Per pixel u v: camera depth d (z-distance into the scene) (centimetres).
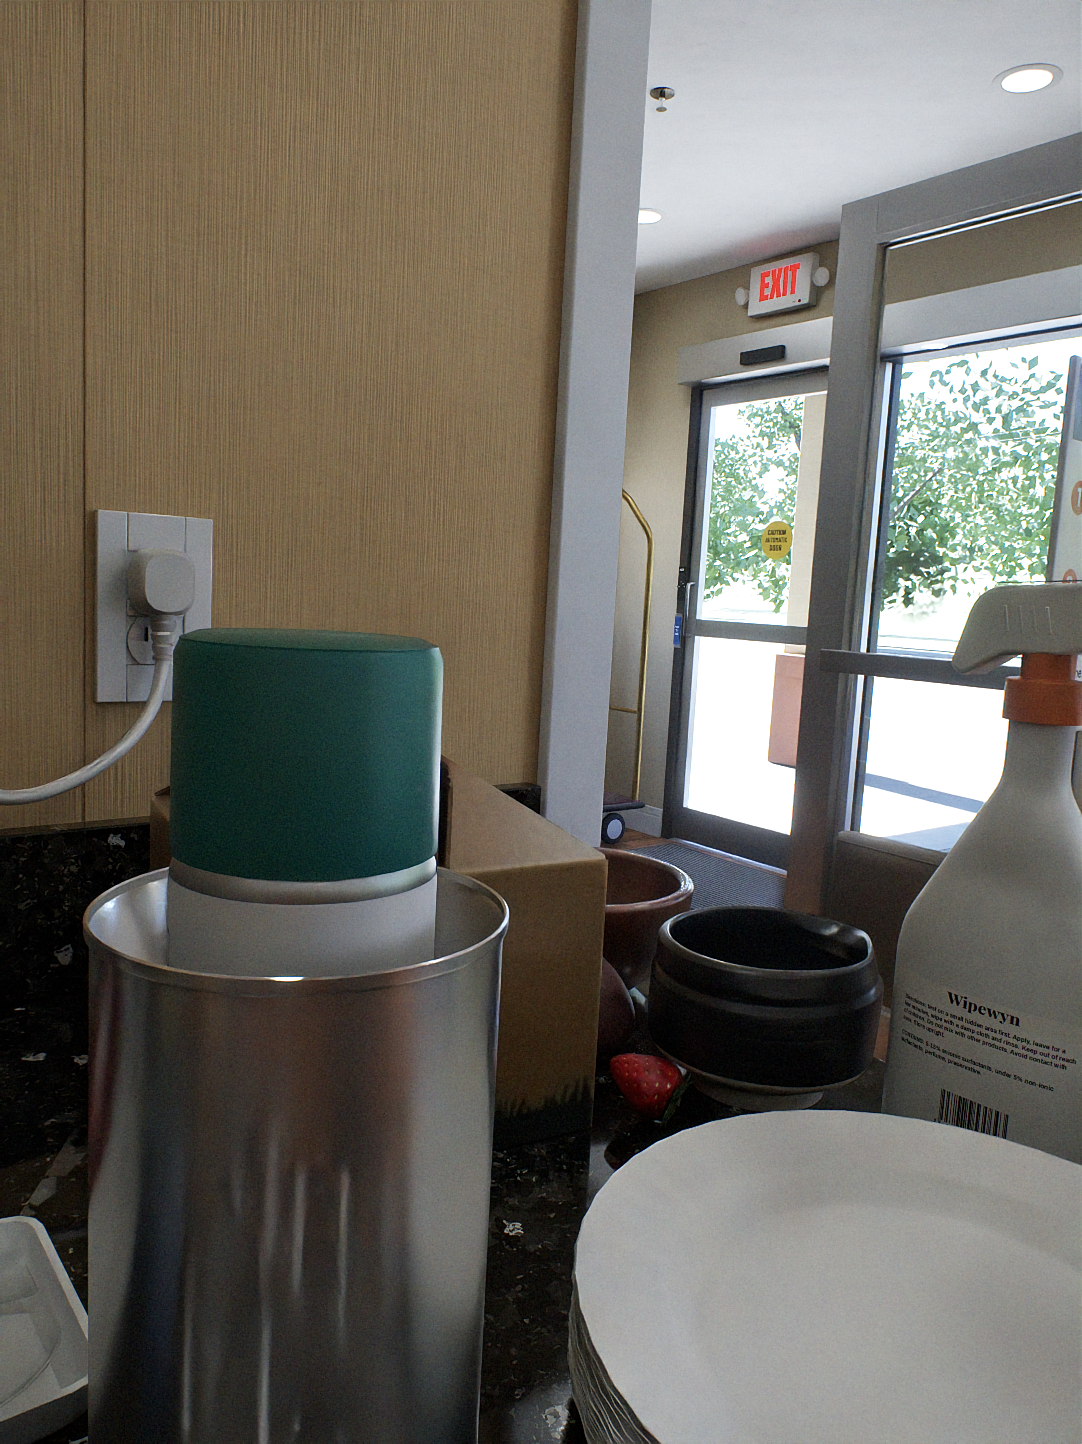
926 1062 47.6
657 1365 28.5
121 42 59.5
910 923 48.8
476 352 76.6
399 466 73.9
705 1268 35.1
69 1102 49.6
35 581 60.3
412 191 71.8
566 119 78.9
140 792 65.5
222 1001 21.2
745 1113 52.0
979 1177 39.6
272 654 22.2
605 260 81.2
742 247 430.1
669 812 498.8
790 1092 49.9
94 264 60.1
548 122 78.0
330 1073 21.6
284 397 68.1
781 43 272.4
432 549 76.4
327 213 68.3
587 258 80.1
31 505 59.6
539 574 82.8
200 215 63.4
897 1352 31.6
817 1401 29.5
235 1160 21.6
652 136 331.2
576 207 79.0
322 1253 22.1
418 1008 22.5
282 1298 22.0
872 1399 29.7
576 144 78.7
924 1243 37.2
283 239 66.7
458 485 77.1
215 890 23.0
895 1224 38.2
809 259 419.5
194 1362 22.2
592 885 47.9
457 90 73.0
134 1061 22.1
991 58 274.3
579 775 86.3
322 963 23.0
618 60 79.5
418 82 71.1
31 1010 59.6
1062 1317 33.6
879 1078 56.7
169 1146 21.9
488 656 80.8
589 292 80.6
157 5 60.4
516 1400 32.8
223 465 66.2
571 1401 32.8
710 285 467.7
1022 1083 44.4
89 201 59.5
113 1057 22.6
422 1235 23.4
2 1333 34.0
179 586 62.5
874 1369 30.8
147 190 61.3
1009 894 45.2
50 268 58.7
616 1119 50.7
